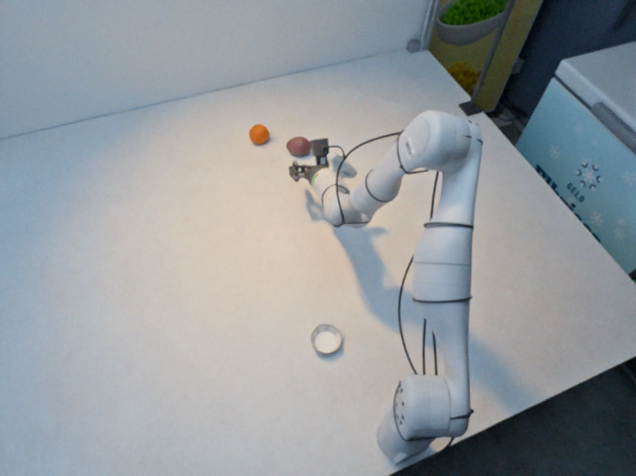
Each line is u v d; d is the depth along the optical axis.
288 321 1.070
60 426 0.920
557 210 1.291
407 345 1.046
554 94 1.567
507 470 1.556
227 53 1.445
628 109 1.354
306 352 1.028
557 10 2.076
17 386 0.962
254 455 0.903
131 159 1.346
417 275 0.686
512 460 1.575
